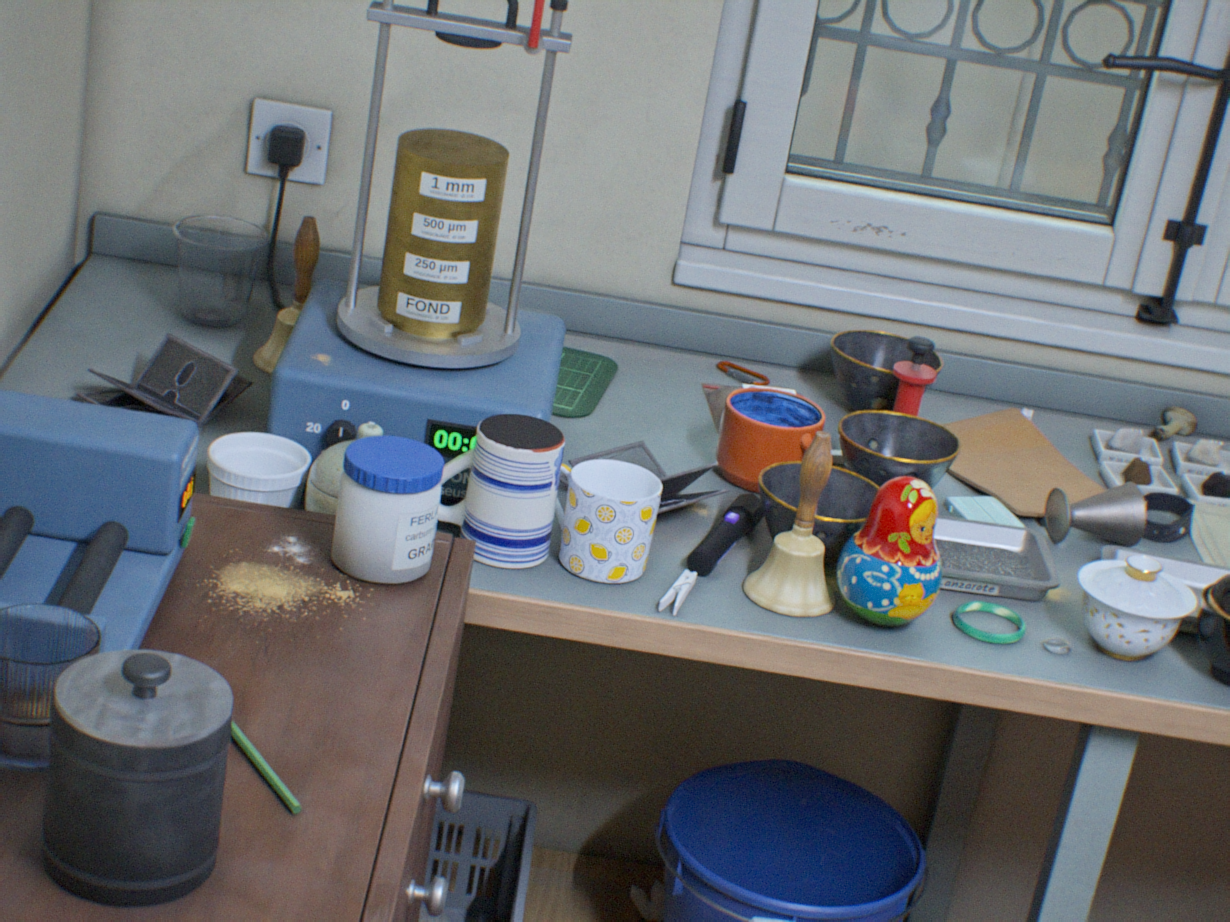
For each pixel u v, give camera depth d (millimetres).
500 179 2193
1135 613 2115
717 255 2681
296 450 2178
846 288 2652
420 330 2229
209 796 1515
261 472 2195
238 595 1900
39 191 2468
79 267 2697
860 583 2110
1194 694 2130
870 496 2255
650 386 2574
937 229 2655
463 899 2798
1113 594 2138
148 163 2643
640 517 2122
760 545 2266
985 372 2678
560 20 2148
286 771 1684
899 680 2111
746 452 2349
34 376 2356
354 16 2566
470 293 2222
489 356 2222
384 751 1727
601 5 2549
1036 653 2154
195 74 2600
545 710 2898
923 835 2906
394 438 1976
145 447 1840
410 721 1774
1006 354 2686
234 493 2123
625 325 2676
